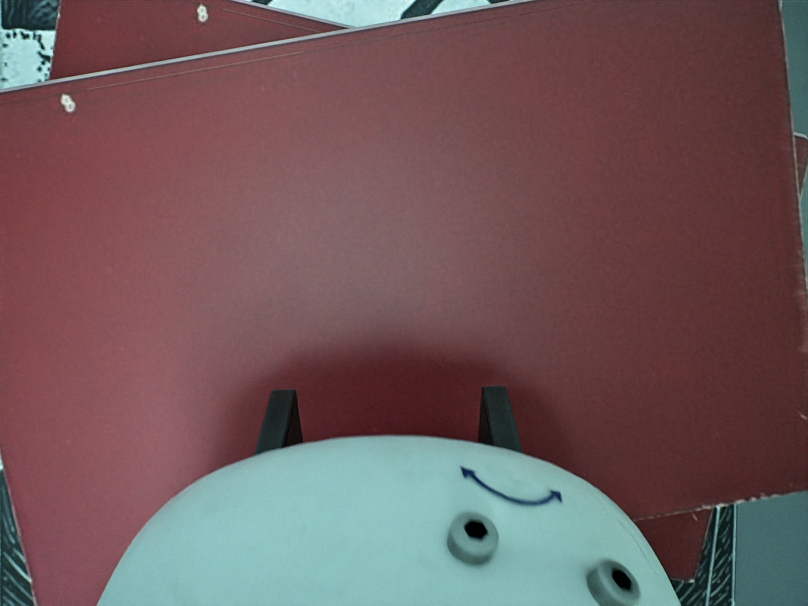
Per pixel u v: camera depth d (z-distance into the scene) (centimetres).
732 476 13.0
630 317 12.6
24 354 12.4
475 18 11.8
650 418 12.9
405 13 14.9
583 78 12.0
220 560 6.0
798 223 12.5
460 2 15.0
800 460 13.0
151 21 13.2
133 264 12.2
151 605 5.9
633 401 12.8
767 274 12.6
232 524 6.4
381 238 12.3
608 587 5.6
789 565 19.6
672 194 12.4
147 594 6.1
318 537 5.9
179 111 11.9
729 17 12.0
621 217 12.4
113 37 13.3
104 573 13.0
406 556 5.7
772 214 12.5
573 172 12.3
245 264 12.3
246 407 12.7
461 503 6.3
